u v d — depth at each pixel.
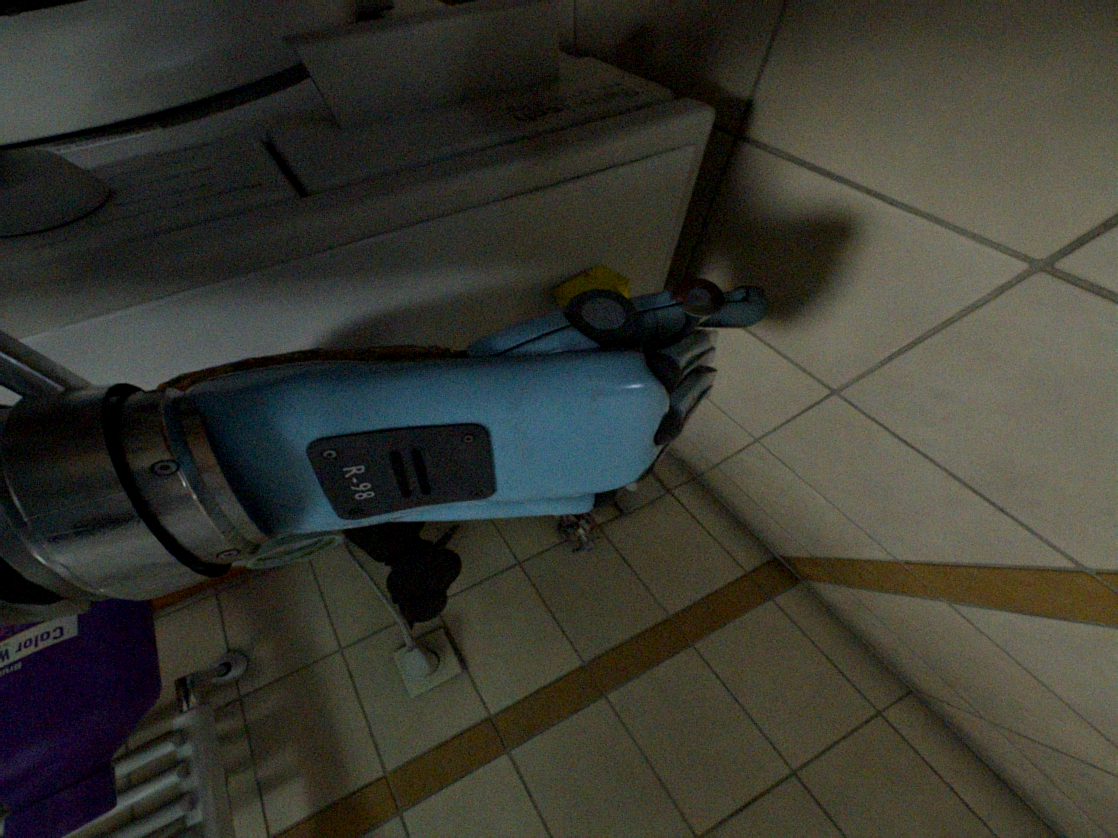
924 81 0.163
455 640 0.560
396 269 0.188
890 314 0.234
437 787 0.477
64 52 0.183
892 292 0.226
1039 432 0.208
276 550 0.449
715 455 0.563
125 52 0.192
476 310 0.240
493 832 0.453
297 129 0.192
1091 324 0.167
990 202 0.169
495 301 0.240
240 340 0.185
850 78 0.182
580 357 0.100
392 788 0.479
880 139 0.187
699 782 0.469
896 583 0.396
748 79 0.219
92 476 0.064
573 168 0.184
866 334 0.255
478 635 0.562
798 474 0.419
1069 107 0.138
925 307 0.216
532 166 0.174
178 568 0.074
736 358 0.383
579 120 0.189
